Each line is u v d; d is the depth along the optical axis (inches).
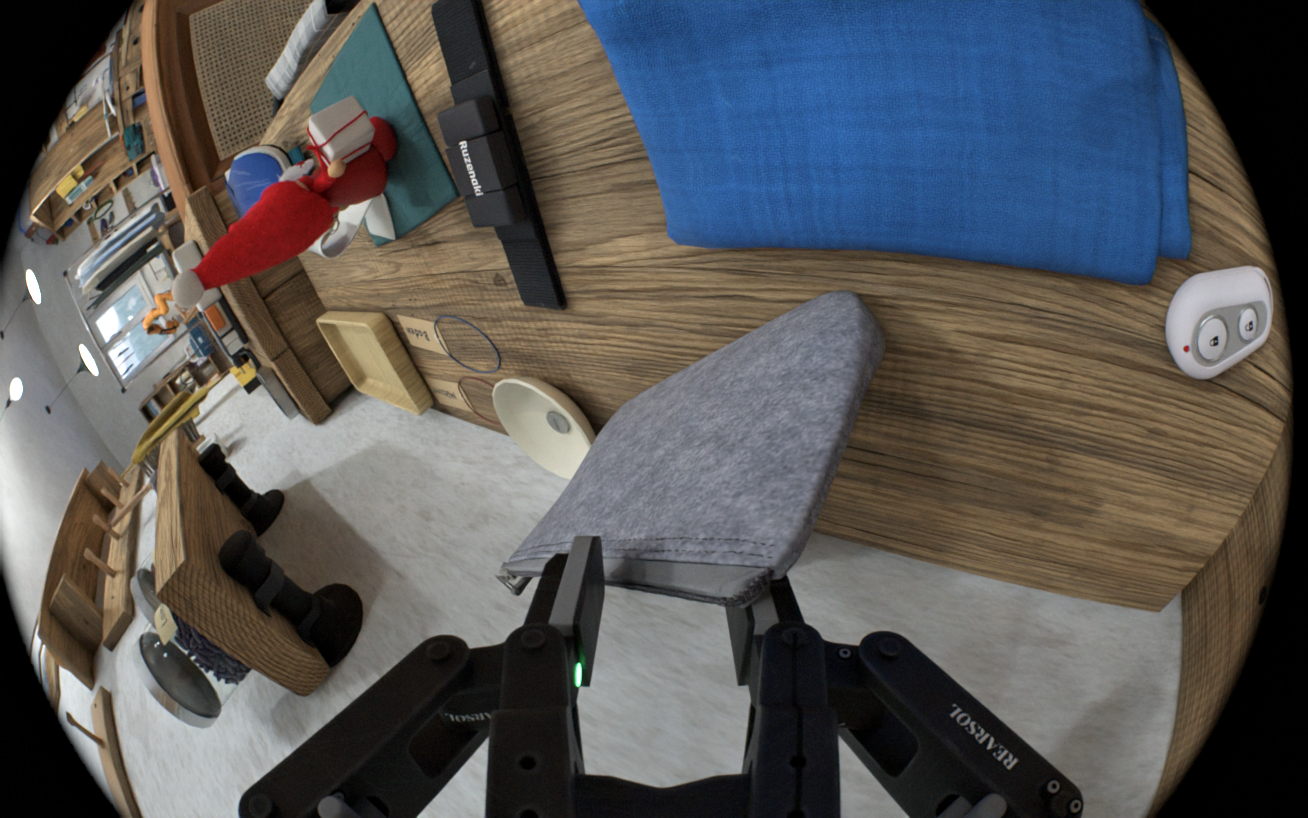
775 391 5.37
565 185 7.60
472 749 2.92
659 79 4.49
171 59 14.57
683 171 5.27
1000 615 7.49
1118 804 2.54
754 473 4.48
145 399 123.74
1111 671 5.11
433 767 2.60
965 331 5.40
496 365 13.28
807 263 6.25
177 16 11.87
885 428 7.32
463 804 7.02
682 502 5.05
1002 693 6.20
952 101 3.25
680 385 8.24
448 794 7.22
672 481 5.59
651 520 5.23
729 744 7.39
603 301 9.12
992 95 2.96
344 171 7.98
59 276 69.76
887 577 9.25
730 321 7.77
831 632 8.69
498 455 16.19
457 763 2.74
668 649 9.38
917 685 2.41
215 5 15.00
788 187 4.79
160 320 129.62
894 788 2.26
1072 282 3.94
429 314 13.60
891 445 7.46
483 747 8.12
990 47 2.60
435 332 13.98
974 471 6.68
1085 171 2.76
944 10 2.58
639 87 4.64
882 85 3.53
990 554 7.49
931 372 6.14
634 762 7.47
